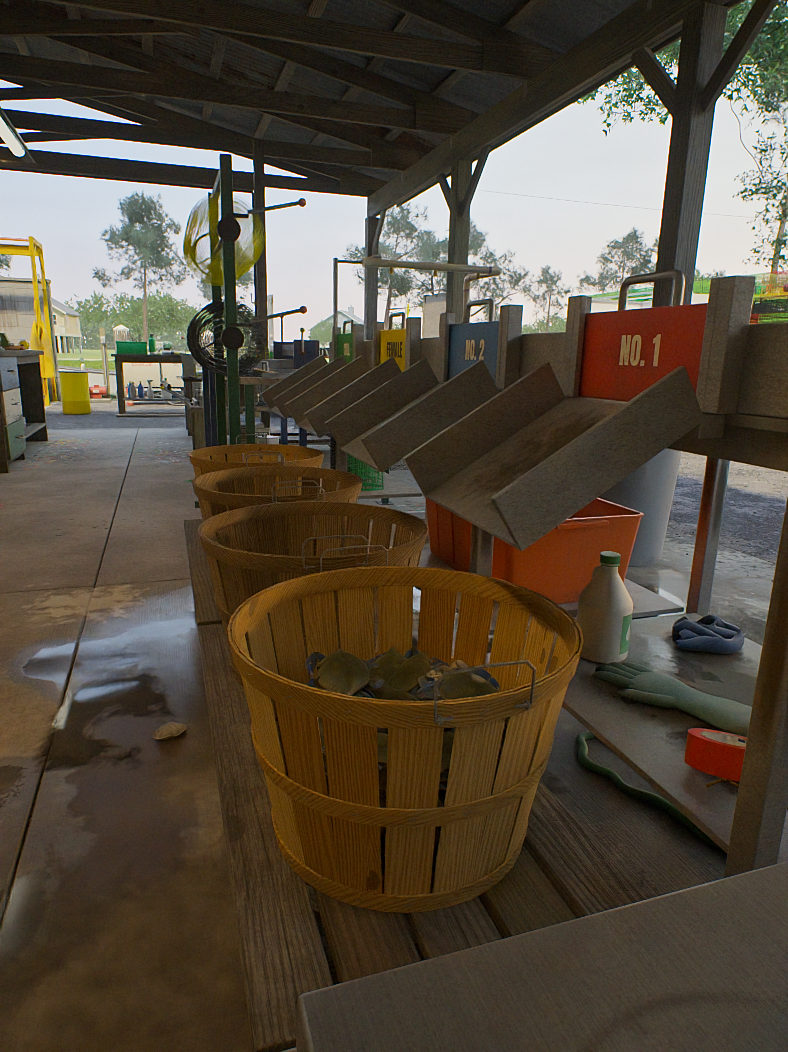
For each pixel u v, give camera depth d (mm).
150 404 11527
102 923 1115
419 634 1118
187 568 2933
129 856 1259
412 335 1703
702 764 1028
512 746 747
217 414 3833
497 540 1739
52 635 2221
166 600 2554
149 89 5025
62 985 1005
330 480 2030
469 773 730
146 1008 970
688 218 3336
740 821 837
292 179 7853
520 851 903
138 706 1787
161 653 2108
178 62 6215
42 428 6730
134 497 4306
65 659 2053
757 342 749
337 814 755
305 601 1053
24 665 2008
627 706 1278
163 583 2738
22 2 5660
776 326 725
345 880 800
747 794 824
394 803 735
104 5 3775
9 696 1829
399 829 750
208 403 4751
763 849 820
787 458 753
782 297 8982
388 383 1492
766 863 828
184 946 1073
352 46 4217
